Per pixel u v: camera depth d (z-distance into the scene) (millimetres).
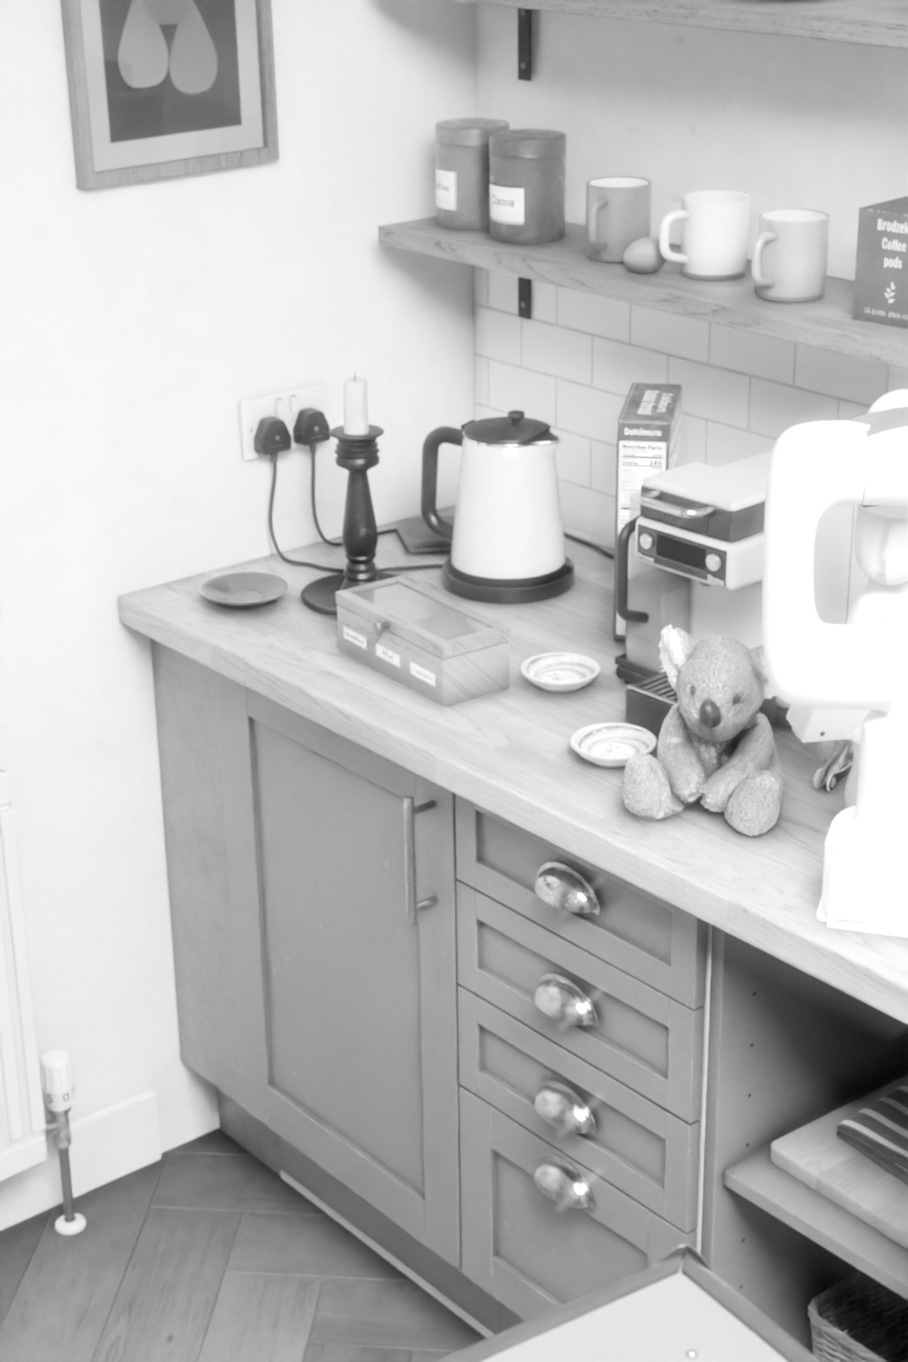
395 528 3229
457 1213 2814
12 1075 3005
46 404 2852
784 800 2381
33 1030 3005
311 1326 2986
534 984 2566
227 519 3090
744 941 2324
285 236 3012
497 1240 2772
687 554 2441
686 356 2939
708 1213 2441
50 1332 2983
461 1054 2711
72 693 3010
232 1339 2963
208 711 2986
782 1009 2404
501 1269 2767
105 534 2968
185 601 2976
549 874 2450
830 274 2720
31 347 2814
